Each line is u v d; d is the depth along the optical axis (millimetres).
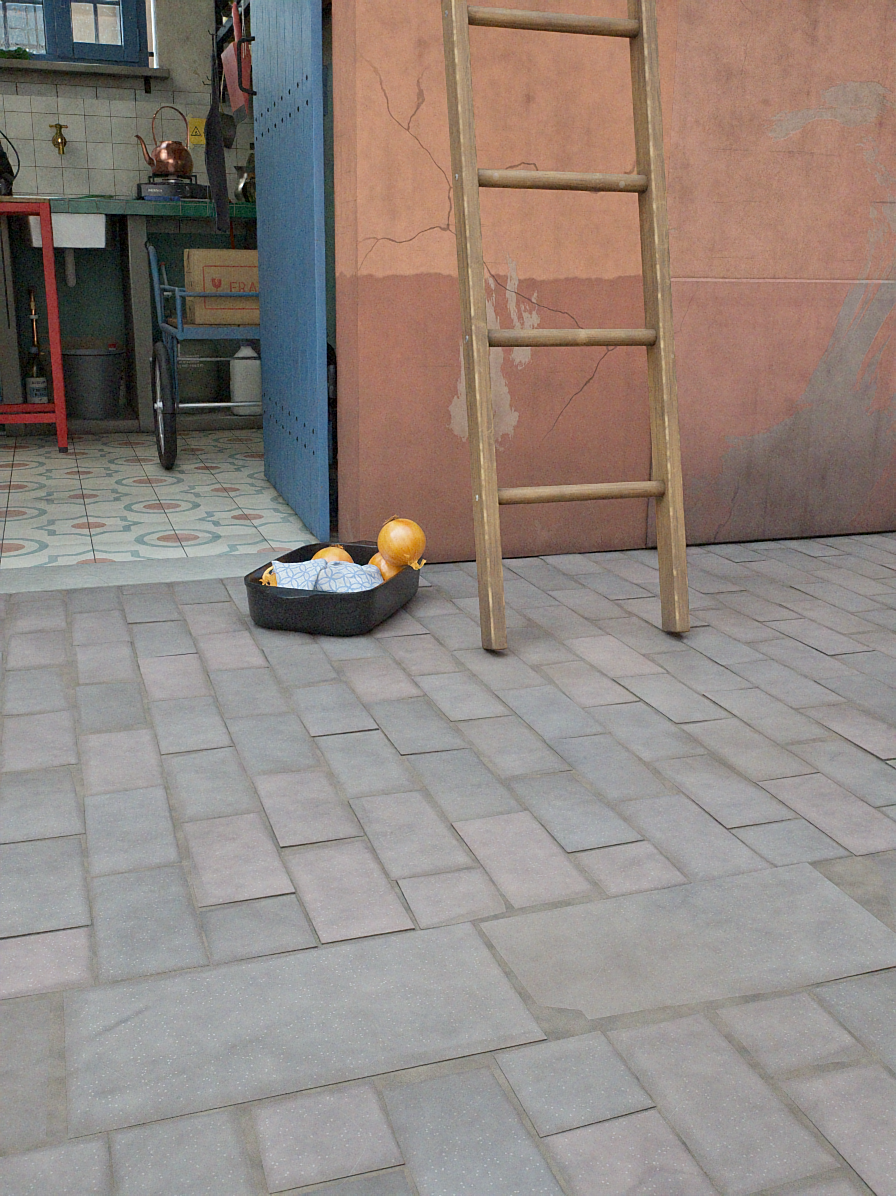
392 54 2301
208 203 4157
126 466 3799
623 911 1209
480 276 1951
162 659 1954
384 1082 955
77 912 1191
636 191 2066
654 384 2094
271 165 3053
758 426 2777
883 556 2737
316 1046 992
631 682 1874
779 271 2698
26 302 4774
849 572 2580
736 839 1366
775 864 1312
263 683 1850
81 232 4356
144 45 4733
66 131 4644
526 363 2562
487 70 2368
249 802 1444
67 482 3510
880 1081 960
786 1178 859
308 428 2782
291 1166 860
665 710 1758
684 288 2621
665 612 2119
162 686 1832
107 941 1142
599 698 1805
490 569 1969
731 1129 904
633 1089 944
